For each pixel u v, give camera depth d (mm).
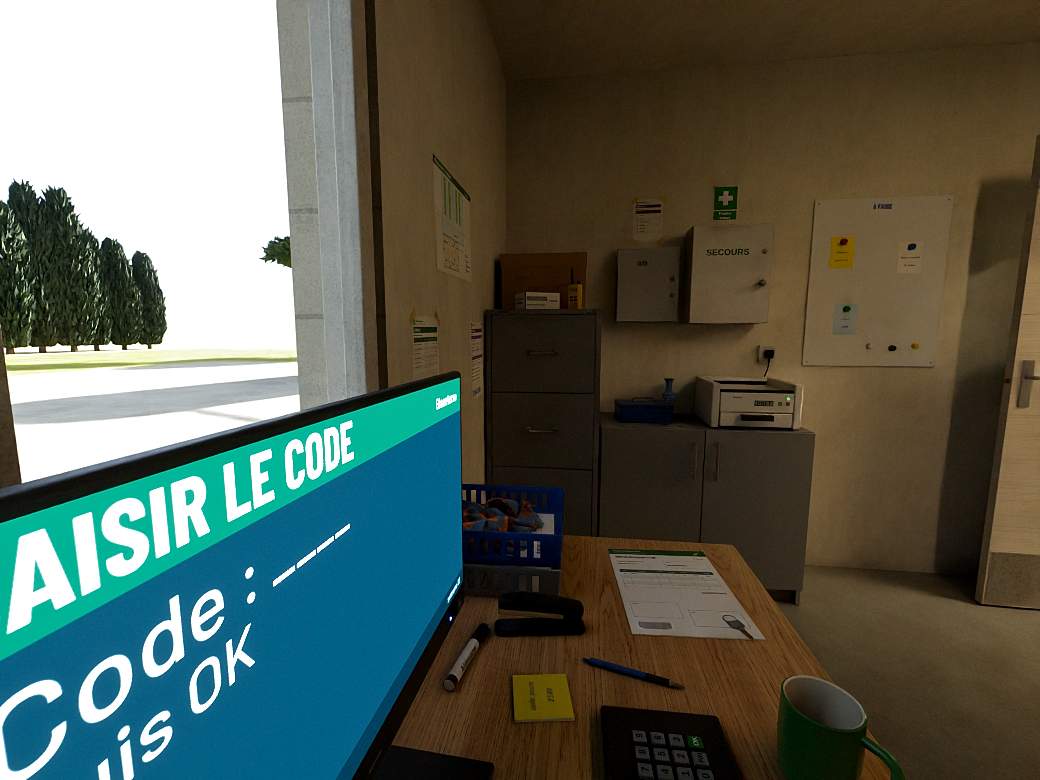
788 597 2108
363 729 383
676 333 2391
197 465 219
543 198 2398
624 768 502
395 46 960
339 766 348
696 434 2029
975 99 2089
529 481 1952
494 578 907
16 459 325
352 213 828
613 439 2082
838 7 1819
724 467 2031
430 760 516
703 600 840
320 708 322
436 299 1267
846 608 2061
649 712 575
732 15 1865
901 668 1694
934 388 2259
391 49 940
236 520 243
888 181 2176
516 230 2437
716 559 995
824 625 1942
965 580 2294
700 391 2254
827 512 2400
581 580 911
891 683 1621
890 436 2313
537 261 2069
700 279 2201
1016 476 1988
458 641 732
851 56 2134
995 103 2081
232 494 240
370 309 874
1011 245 2141
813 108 2181
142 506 193
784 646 720
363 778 386
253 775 260
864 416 2318
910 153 2150
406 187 1034
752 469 2016
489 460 1965
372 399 387
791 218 2252
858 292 2245
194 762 221
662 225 2334
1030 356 1925
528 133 2368
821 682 529
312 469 307
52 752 163
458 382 615
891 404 2294
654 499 2091
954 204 2151
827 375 2318
